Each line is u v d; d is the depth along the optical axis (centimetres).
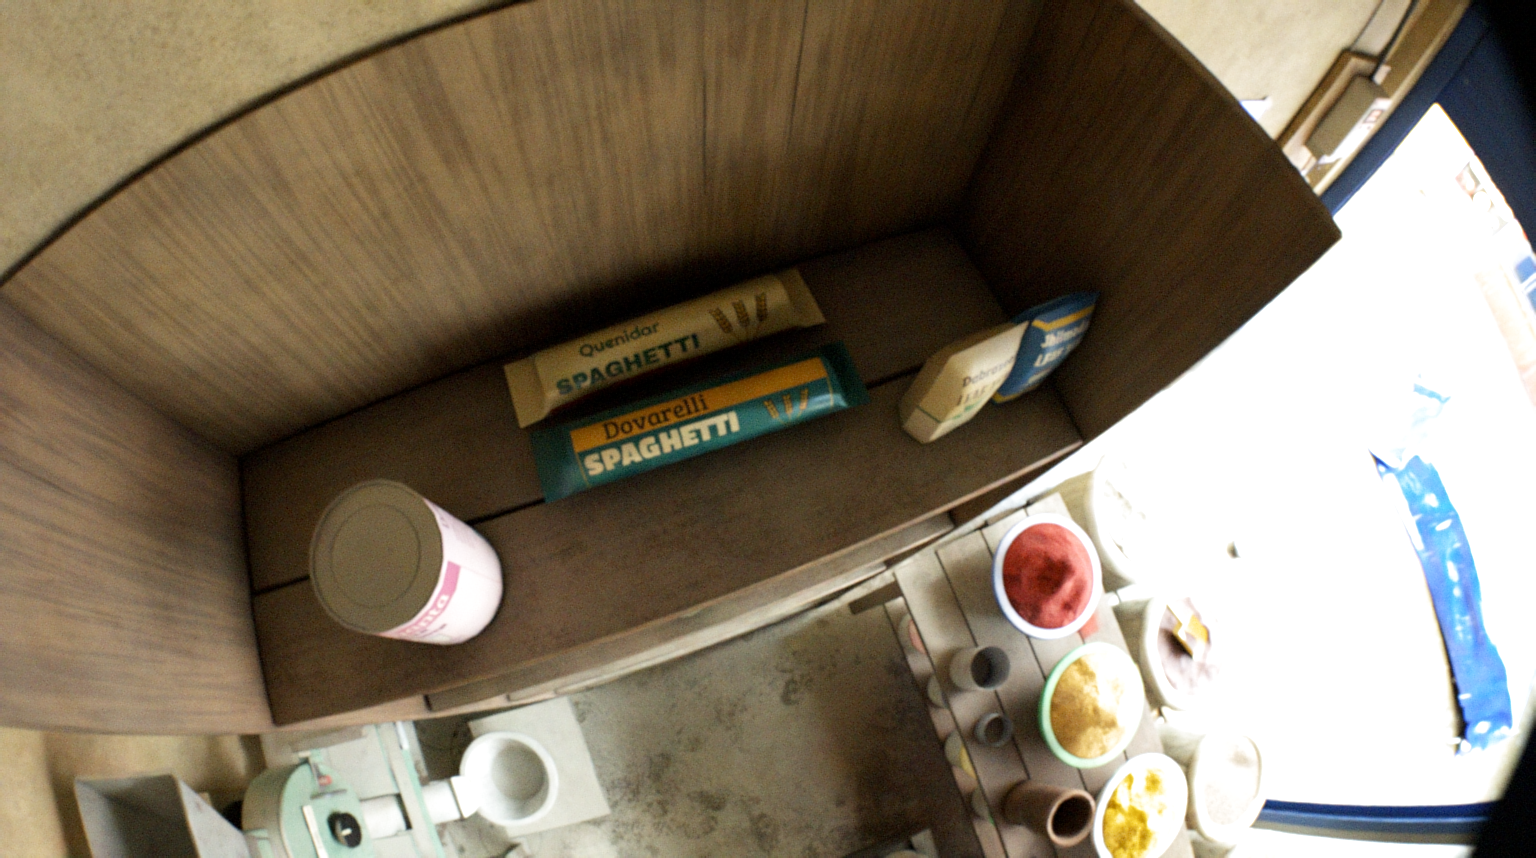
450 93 29.6
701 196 45.6
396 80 27.3
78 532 26.4
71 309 26.7
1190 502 207.9
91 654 23.9
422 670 43.4
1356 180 77.2
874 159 48.0
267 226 31.3
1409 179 331.5
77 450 28.2
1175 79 28.1
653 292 54.9
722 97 37.2
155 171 23.6
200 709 32.5
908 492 49.1
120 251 26.1
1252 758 118.3
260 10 20.6
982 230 56.0
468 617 40.5
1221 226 29.4
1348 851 128.8
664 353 49.1
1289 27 42.5
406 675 43.1
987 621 132.3
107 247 25.2
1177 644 136.6
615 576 46.6
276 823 85.9
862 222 56.1
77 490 27.3
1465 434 183.1
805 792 173.2
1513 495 191.3
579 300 51.9
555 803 159.2
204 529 41.7
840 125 43.1
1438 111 262.0
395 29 25.4
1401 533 194.3
